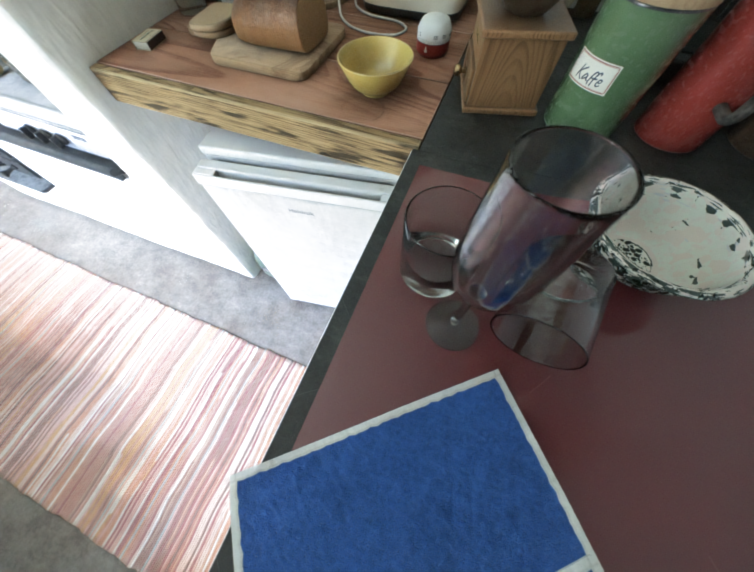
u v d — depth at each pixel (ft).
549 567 0.694
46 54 1.684
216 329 4.048
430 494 0.765
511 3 1.210
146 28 1.971
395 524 0.737
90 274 4.509
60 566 2.916
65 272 4.535
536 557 0.703
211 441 3.399
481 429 0.834
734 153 1.368
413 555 0.709
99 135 2.273
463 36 1.945
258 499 0.767
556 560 0.700
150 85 1.775
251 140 1.999
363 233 2.186
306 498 0.766
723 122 1.118
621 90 1.182
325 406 0.878
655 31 1.007
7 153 3.662
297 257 2.816
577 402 0.871
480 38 1.338
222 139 2.010
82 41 1.795
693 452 0.805
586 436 0.828
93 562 2.926
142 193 3.020
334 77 1.737
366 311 1.021
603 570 0.690
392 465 0.797
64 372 3.807
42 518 3.101
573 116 1.341
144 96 1.887
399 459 0.804
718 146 1.393
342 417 0.863
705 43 1.140
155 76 1.790
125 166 2.605
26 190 5.093
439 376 0.913
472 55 1.458
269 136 1.767
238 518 0.751
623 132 1.453
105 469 3.286
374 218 1.988
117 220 4.487
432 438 0.826
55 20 1.663
